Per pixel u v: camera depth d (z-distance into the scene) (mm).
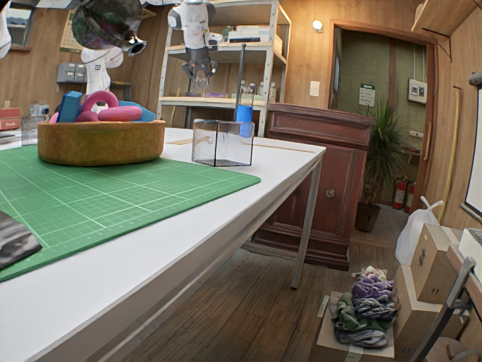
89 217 189
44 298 93
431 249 866
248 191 330
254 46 1712
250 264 1696
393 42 2952
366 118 1473
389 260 1844
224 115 2383
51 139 332
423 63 2846
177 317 1119
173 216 225
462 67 1128
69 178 287
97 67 966
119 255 150
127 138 377
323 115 1553
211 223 220
